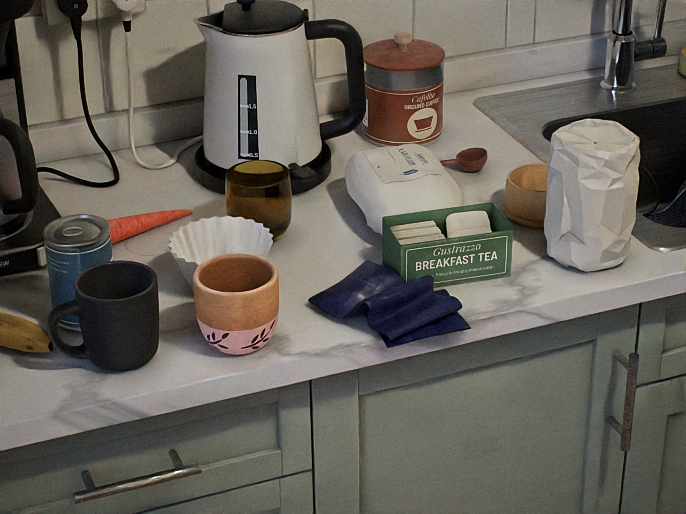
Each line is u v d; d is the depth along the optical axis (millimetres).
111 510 1589
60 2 1855
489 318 1624
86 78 1970
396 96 1968
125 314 1487
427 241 1646
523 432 1778
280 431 1628
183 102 2034
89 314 1493
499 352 1695
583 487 1854
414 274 1661
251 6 1859
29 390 1506
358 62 1876
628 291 1684
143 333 1510
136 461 1582
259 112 1841
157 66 2001
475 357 1685
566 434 1807
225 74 1836
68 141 1983
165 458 1595
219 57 1835
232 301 1506
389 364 1642
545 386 1757
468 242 1660
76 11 1854
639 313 1755
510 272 1694
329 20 1857
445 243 1653
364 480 1717
